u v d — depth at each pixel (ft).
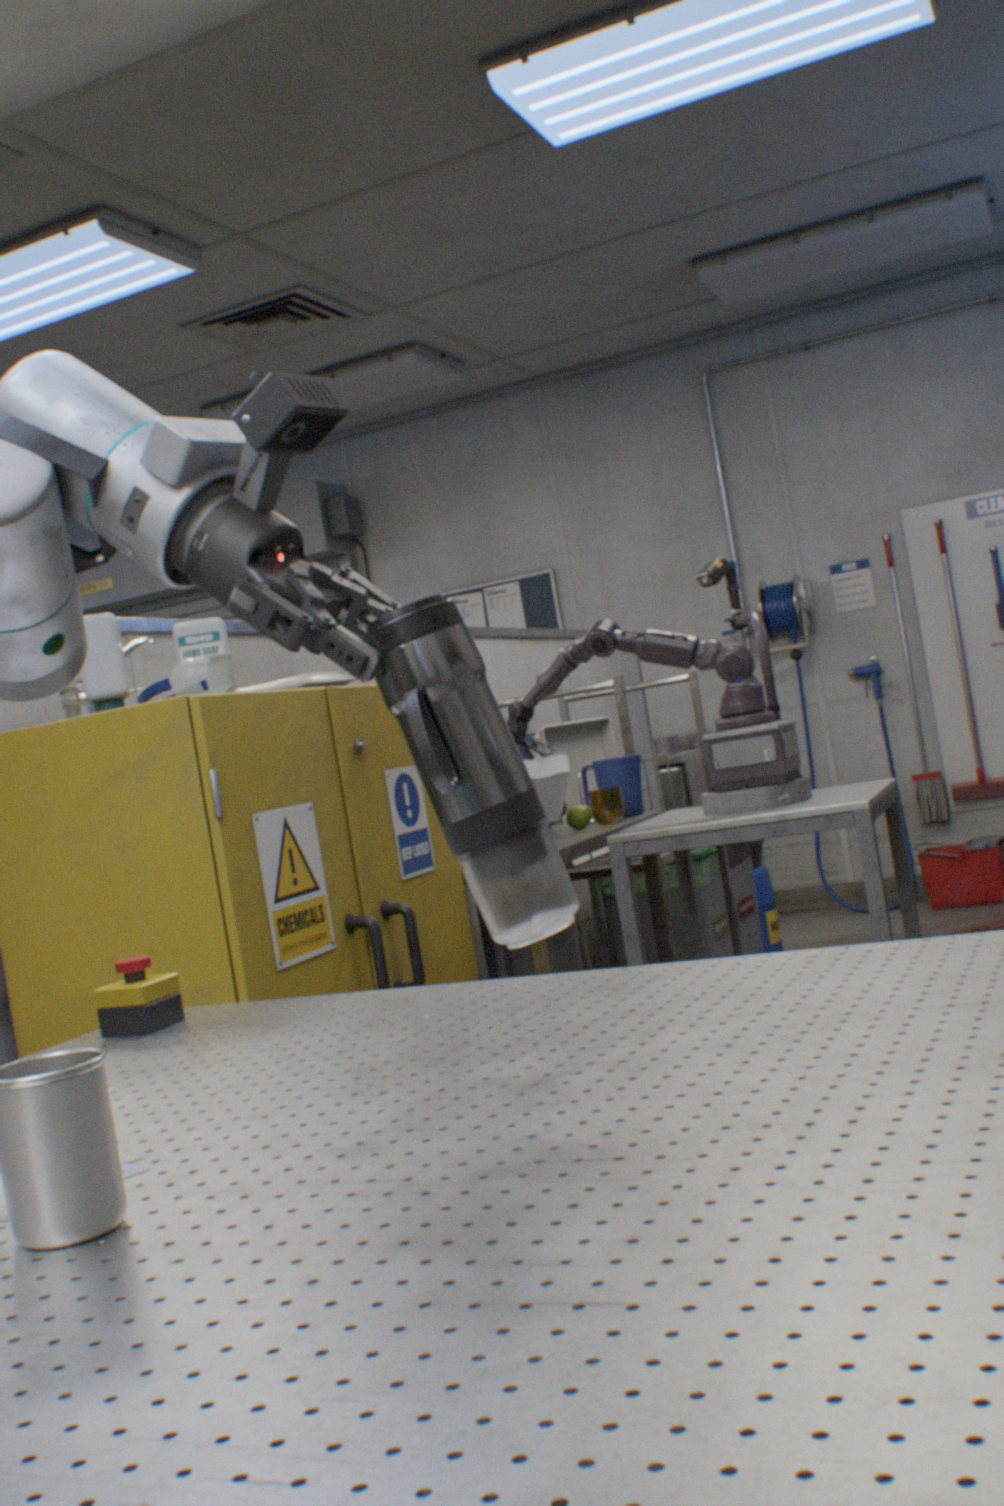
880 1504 1.403
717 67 13.369
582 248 18.754
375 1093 3.597
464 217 16.969
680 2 12.279
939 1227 2.095
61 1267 2.605
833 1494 1.437
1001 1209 2.120
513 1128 3.052
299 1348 2.053
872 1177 2.362
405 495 26.422
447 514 26.107
